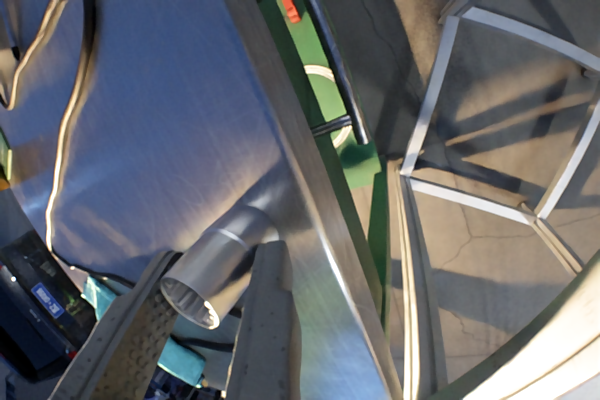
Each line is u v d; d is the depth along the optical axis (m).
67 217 0.204
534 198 0.730
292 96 0.097
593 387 0.058
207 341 0.207
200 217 0.117
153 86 0.089
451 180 0.831
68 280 2.160
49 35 0.096
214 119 0.087
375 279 0.275
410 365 0.255
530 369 0.096
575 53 0.396
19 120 0.159
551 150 0.634
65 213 0.201
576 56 0.398
